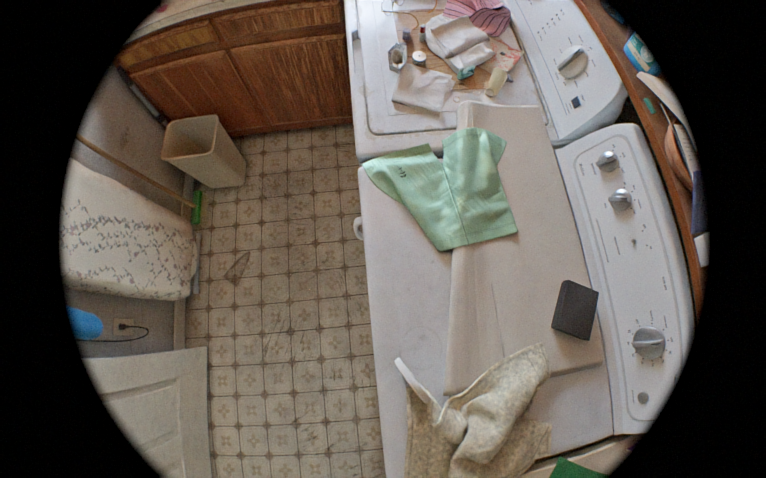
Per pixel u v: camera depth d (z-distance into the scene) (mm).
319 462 1276
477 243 600
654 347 464
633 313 517
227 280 1502
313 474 1260
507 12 756
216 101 1310
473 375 539
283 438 1303
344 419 1332
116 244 957
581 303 545
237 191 1637
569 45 643
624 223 541
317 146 1716
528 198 631
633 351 509
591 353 544
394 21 790
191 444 1139
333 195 1633
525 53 770
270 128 1601
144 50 940
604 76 572
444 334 570
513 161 653
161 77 1100
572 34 631
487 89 726
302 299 1481
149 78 1086
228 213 1602
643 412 466
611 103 571
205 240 1559
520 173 646
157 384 1020
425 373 551
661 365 453
